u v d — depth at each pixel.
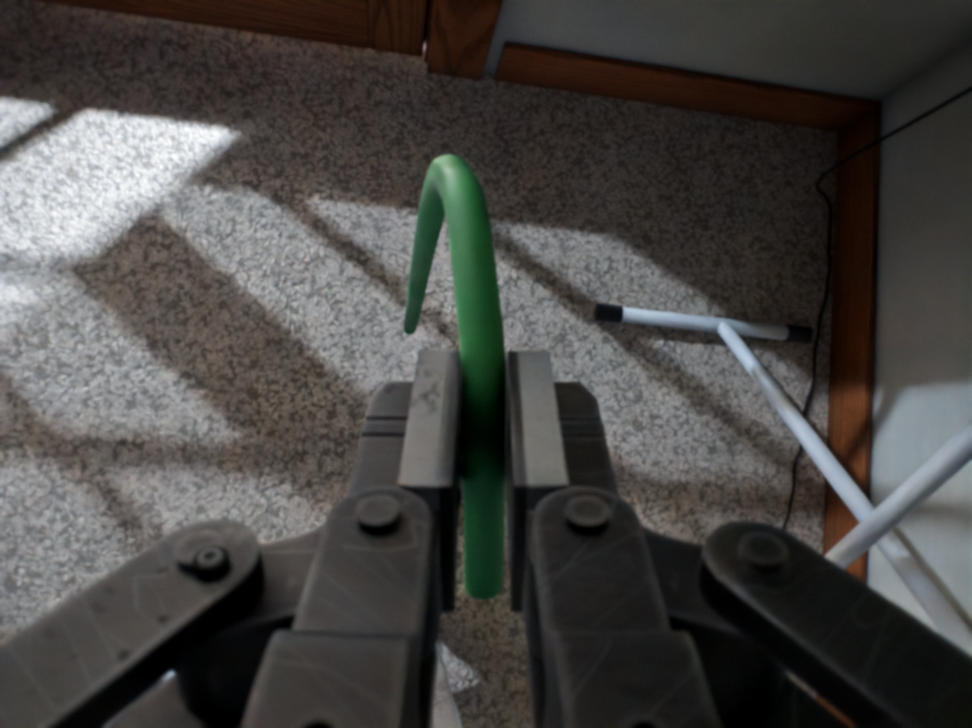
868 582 1.145
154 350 1.133
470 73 1.218
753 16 1.029
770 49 1.107
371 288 1.187
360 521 0.085
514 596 0.103
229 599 0.078
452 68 1.207
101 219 1.139
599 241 1.246
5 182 1.125
